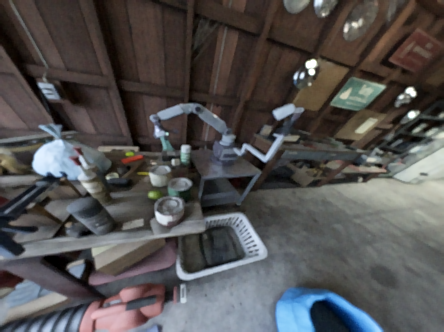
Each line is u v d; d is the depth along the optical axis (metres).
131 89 1.143
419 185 2.842
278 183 1.831
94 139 1.393
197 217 0.560
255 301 0.780
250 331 0.673
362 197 2.046
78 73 1.004
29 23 0.824
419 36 1.259
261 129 1.623
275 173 2.120
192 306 0.725
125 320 0.526
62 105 1.159
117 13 0.864
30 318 0.527
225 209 1.414
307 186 2.117
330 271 0.991
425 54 1.400
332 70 1.399
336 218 1.530
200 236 1.086
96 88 1.122
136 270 0.585
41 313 0.606
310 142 1.678
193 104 0.696
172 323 0.661
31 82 0.989
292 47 1.175
